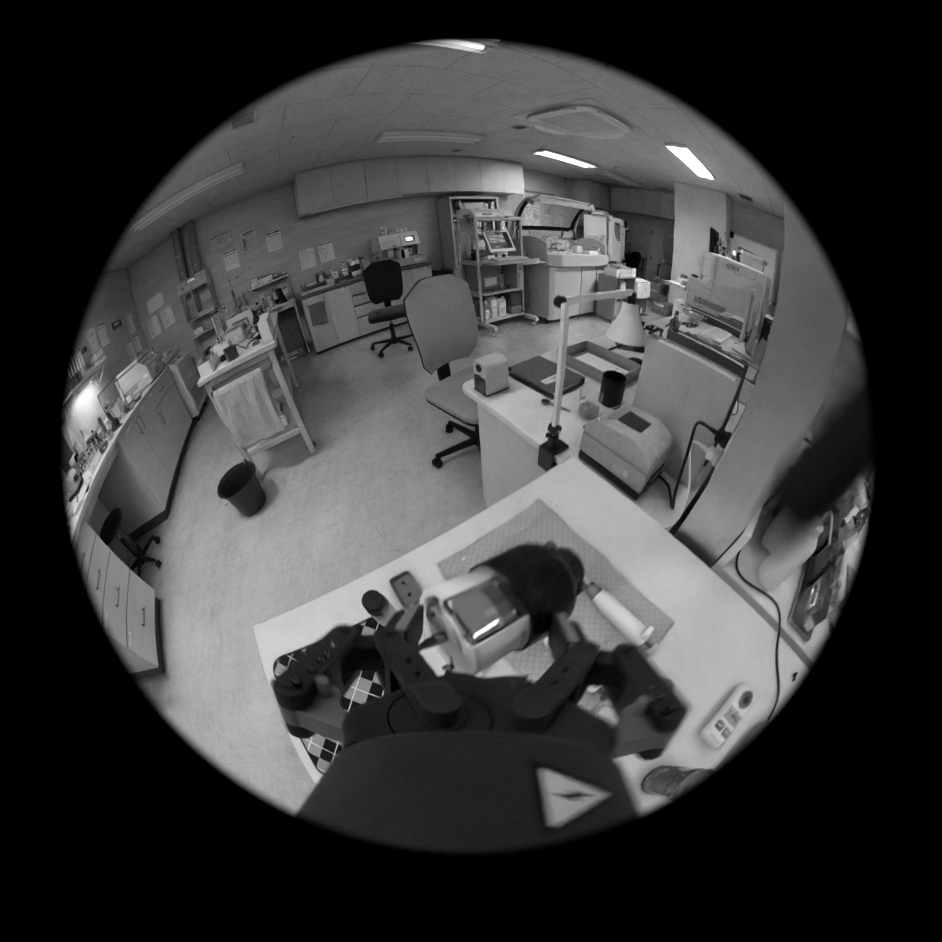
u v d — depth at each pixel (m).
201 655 0.815
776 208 1.246
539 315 3.601
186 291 2.144
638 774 0.167
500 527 0.528
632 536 0.483
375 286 2.944
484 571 0.166
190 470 1.952
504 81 0.822
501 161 3.213
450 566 0.478
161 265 1.767
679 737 0.192
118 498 1.102
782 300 0.173
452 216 3.540
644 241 4.876
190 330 2.595
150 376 1.639
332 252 3.294
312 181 2.228
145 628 0.665
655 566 0.430
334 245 3.248
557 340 3.121
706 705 0.216
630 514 0.520
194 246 1.910
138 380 1.543
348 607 0.426
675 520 0.556
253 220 2.348
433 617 0.152
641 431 0.571
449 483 1.678
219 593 1.126
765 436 0.267
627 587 0.409
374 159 2.439
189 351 2.725
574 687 0.077
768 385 0.241
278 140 1.053
